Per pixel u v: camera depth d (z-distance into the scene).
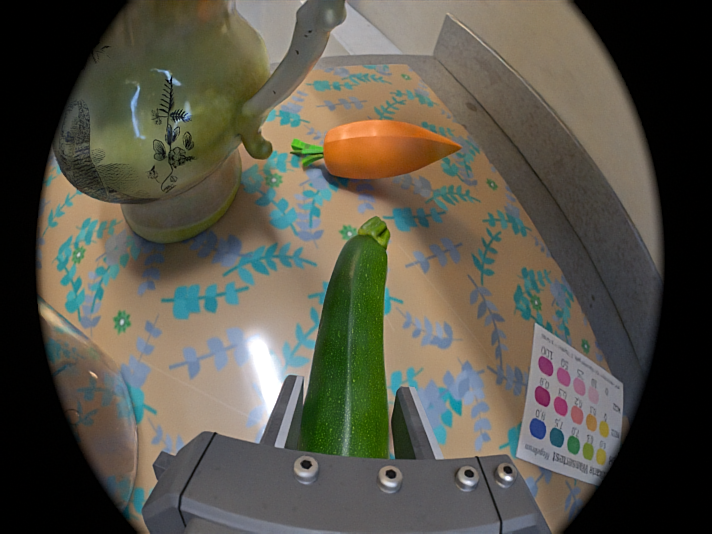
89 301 0.156
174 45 0.098
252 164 0.236
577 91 0.246
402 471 0.067
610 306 0.254
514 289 0.232
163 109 0.105
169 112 0.107
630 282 0.232
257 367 0.167
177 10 0.085
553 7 0.227
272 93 0.116
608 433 0.181
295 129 0.265
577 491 0.156
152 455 0.128
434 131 0.309
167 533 0.051
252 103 0.125
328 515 0.054
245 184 0.226
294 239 0.212
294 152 0.240
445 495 0.060
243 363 0.166
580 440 0.176
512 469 0.063
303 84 0.304
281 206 0.222
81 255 0.167
